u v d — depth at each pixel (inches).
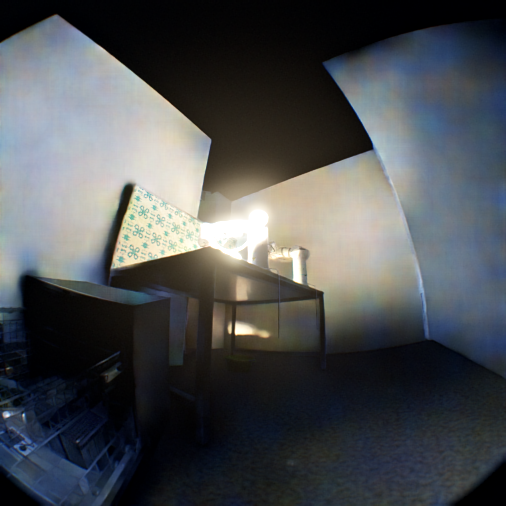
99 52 73.43
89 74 68.65
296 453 16.62
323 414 29.11
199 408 22.02
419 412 17.53
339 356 91.13
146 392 17.13
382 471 7.82
